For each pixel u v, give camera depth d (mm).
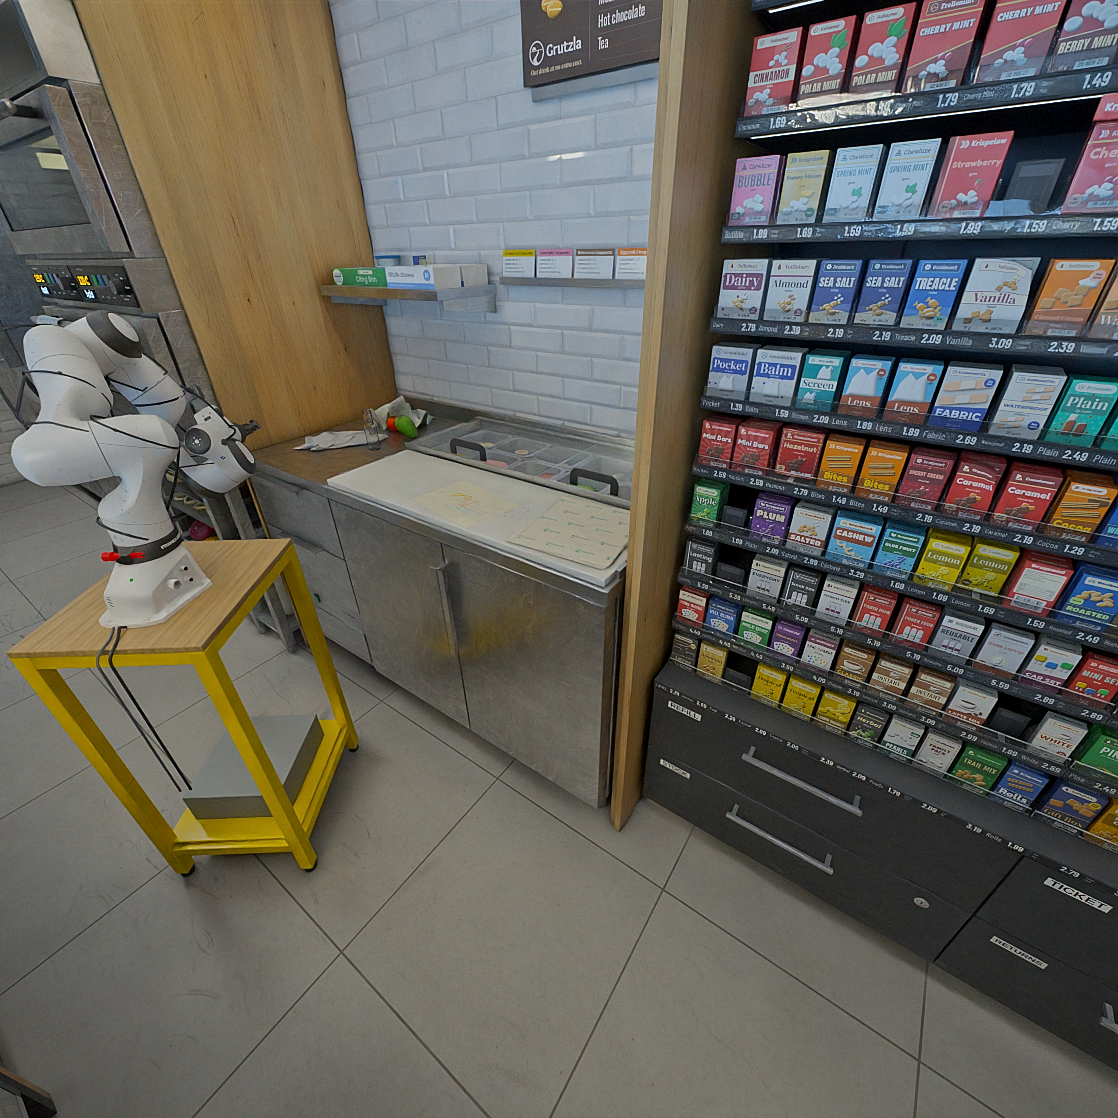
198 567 1186
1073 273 641
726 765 1277
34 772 1759
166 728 1911
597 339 1603
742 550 1270
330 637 2098
